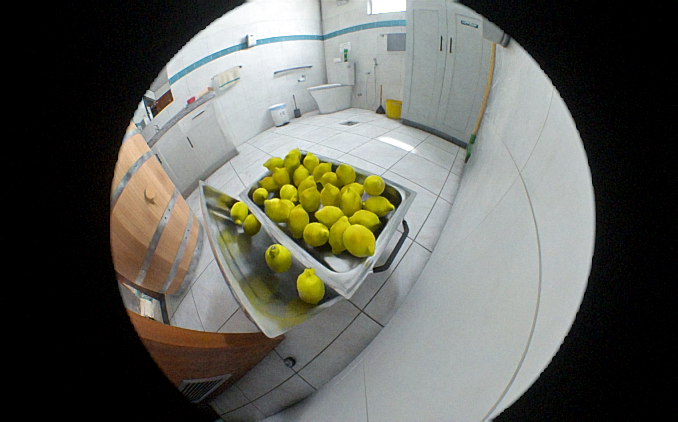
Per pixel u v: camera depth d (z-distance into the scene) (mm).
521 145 94
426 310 204
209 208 312
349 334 365
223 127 870
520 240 72
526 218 71
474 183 360
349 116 1549
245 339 191
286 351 319
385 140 1065
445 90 758
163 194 263
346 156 919
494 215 150
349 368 264
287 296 261
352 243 274
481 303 87
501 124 192
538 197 55
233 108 1028
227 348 127
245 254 291
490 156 258
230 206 422
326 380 264
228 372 136
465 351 59
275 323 112
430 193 696
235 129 1235
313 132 1254
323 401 139
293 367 285
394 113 1397
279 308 202
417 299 299
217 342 115
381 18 471
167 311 248
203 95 464
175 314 268
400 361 132
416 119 1181
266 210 327
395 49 798
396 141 1056
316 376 272
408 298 387
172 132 401
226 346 126
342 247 342
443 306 159
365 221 358
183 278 367
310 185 445
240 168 990
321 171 486
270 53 789
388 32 648
